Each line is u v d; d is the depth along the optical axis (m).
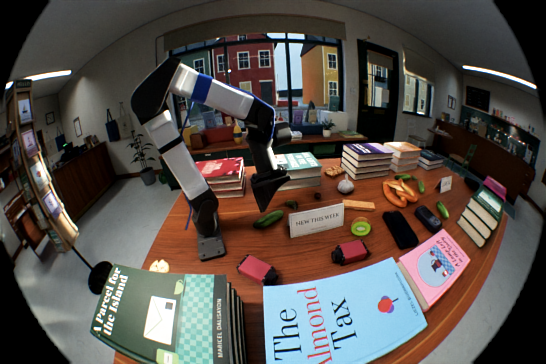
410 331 0.078
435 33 1.128
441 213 0.336
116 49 1.378
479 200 0.198
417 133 2.780
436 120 2.663
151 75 0.191
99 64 1.372
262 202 0.410
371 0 1.162
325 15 1.678
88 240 0.948
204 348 0.090
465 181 0.438
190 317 0.125
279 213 0.449
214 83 0.282
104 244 0.993
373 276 0.185
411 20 1.202
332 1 1.498
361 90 2.286
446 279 0.132
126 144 2.228
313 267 0.309
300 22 1.716
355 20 1.697
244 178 0.638
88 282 0.506
